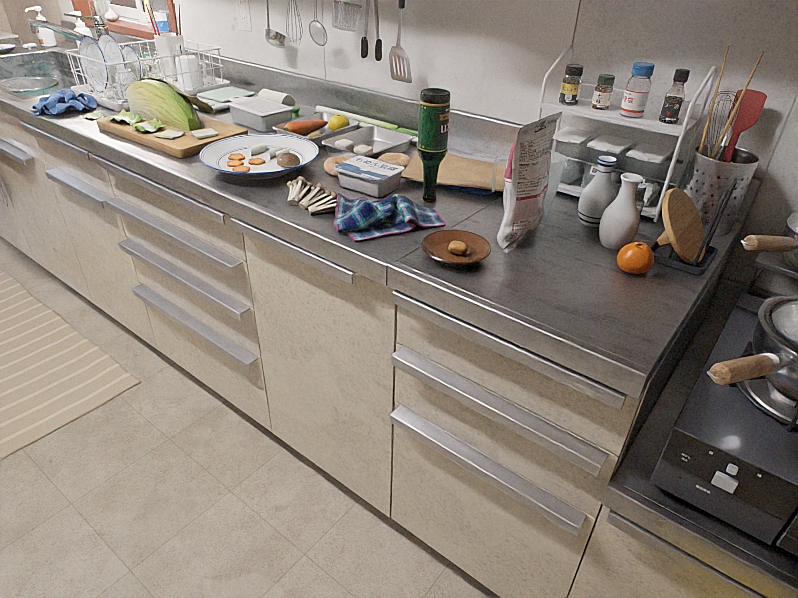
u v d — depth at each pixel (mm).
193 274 1511
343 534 1466
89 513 1498
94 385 1902
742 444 751
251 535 1457
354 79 1655
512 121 1395
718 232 1086
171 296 1661
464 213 1152
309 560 1404
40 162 1859
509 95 1370
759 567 759
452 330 924
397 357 1053
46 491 1551
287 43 1702
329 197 1123
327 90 1720
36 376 1932
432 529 1304
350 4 1457
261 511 1517
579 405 867
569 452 877
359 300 1098
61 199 1886
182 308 1648
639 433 963
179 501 1536
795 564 769
